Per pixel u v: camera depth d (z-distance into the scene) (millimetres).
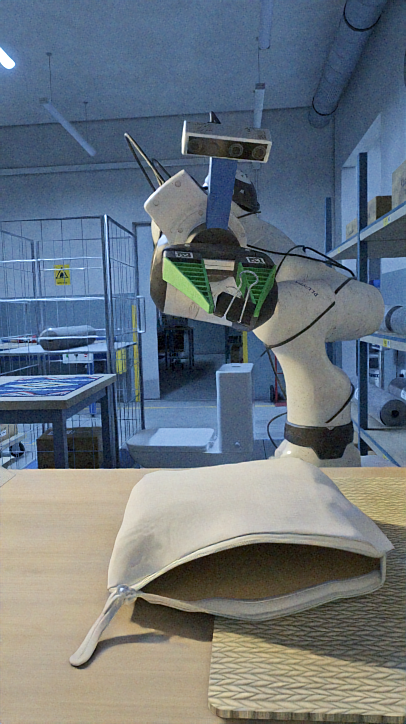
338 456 877
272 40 4461
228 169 549
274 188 6073
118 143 6170
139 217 6234
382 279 4092
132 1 3840
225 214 567
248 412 2411
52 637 323
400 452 1942
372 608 336
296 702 258
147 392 6602
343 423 882
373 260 6060
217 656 294
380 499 525
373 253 2787
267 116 6002
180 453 2479
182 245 560
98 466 3064
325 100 4907
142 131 6134
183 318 10083
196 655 302
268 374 6290
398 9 3536
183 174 579
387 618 325
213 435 2739
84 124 6181
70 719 257
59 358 6140
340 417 878
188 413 5633
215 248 562
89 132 6185
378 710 251
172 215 598
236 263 547
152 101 5668
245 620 328
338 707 254
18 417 1923
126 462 3200
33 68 4828
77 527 490
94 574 400
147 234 6410
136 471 658
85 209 6278
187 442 2521
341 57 4080
